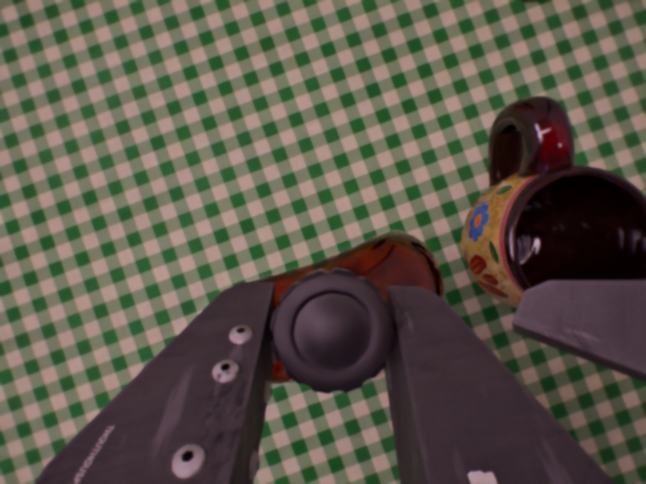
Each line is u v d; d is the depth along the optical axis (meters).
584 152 0.311
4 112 0.318
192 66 0.317
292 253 0.311
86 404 0.309
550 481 0.070
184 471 0.069
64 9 0.320
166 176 0.315
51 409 0.310
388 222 0.311
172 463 0.070
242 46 0.317
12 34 0.320
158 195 0.314
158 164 0.315
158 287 0.312
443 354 0.095
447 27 0.316
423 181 0.312
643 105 0.312
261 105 0.315
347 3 0.317
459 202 0.311
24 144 0.317
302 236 0.312
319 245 0.311
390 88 0.315
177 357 0.093
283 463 0.306
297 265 0.311
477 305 0.308
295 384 0.308
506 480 0.070
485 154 0.312
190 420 0.079
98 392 0.310
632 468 0.302
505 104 0.313
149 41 0.318
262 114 0.315
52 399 0.310
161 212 0.314
